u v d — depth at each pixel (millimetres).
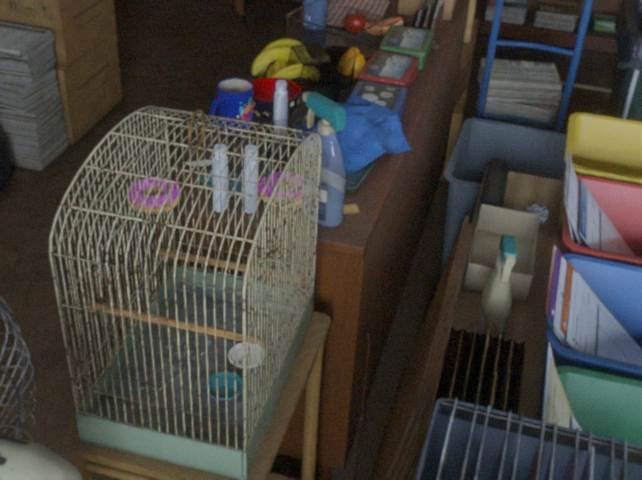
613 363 1398
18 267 2754
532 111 3071
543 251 2013
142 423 1256
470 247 2012
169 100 3781
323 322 1569
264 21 4606
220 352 1478
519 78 3060
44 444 2167
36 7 3168
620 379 1368
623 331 1638
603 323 1587
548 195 2221
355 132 1881
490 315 1656
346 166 1823
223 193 1651
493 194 2109
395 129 1922
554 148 2718
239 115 1911
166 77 3973
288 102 1952
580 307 1546
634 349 1635
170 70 4038
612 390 1370
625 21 2640
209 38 4378
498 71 3102
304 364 1476
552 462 900
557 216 2140
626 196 1877
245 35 4433
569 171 1788
